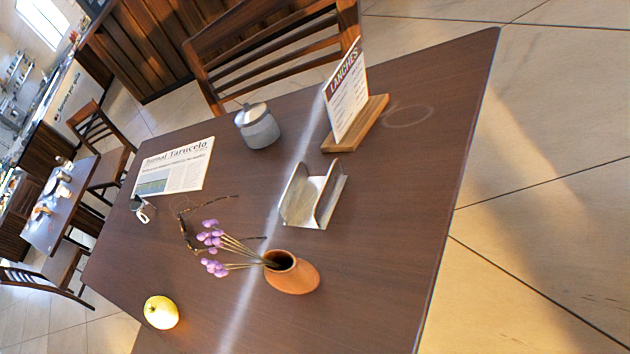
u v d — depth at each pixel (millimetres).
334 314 347
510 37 742
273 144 537
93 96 3746
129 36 1934
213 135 698
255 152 564
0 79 5289
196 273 551
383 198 359
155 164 859
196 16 1569
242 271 473
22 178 3397
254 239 481
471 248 638
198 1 1487
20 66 5609
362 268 345
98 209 2429
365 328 319
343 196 398
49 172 3616
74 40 4098
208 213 596
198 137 746
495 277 594
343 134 417
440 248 299
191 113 1878
